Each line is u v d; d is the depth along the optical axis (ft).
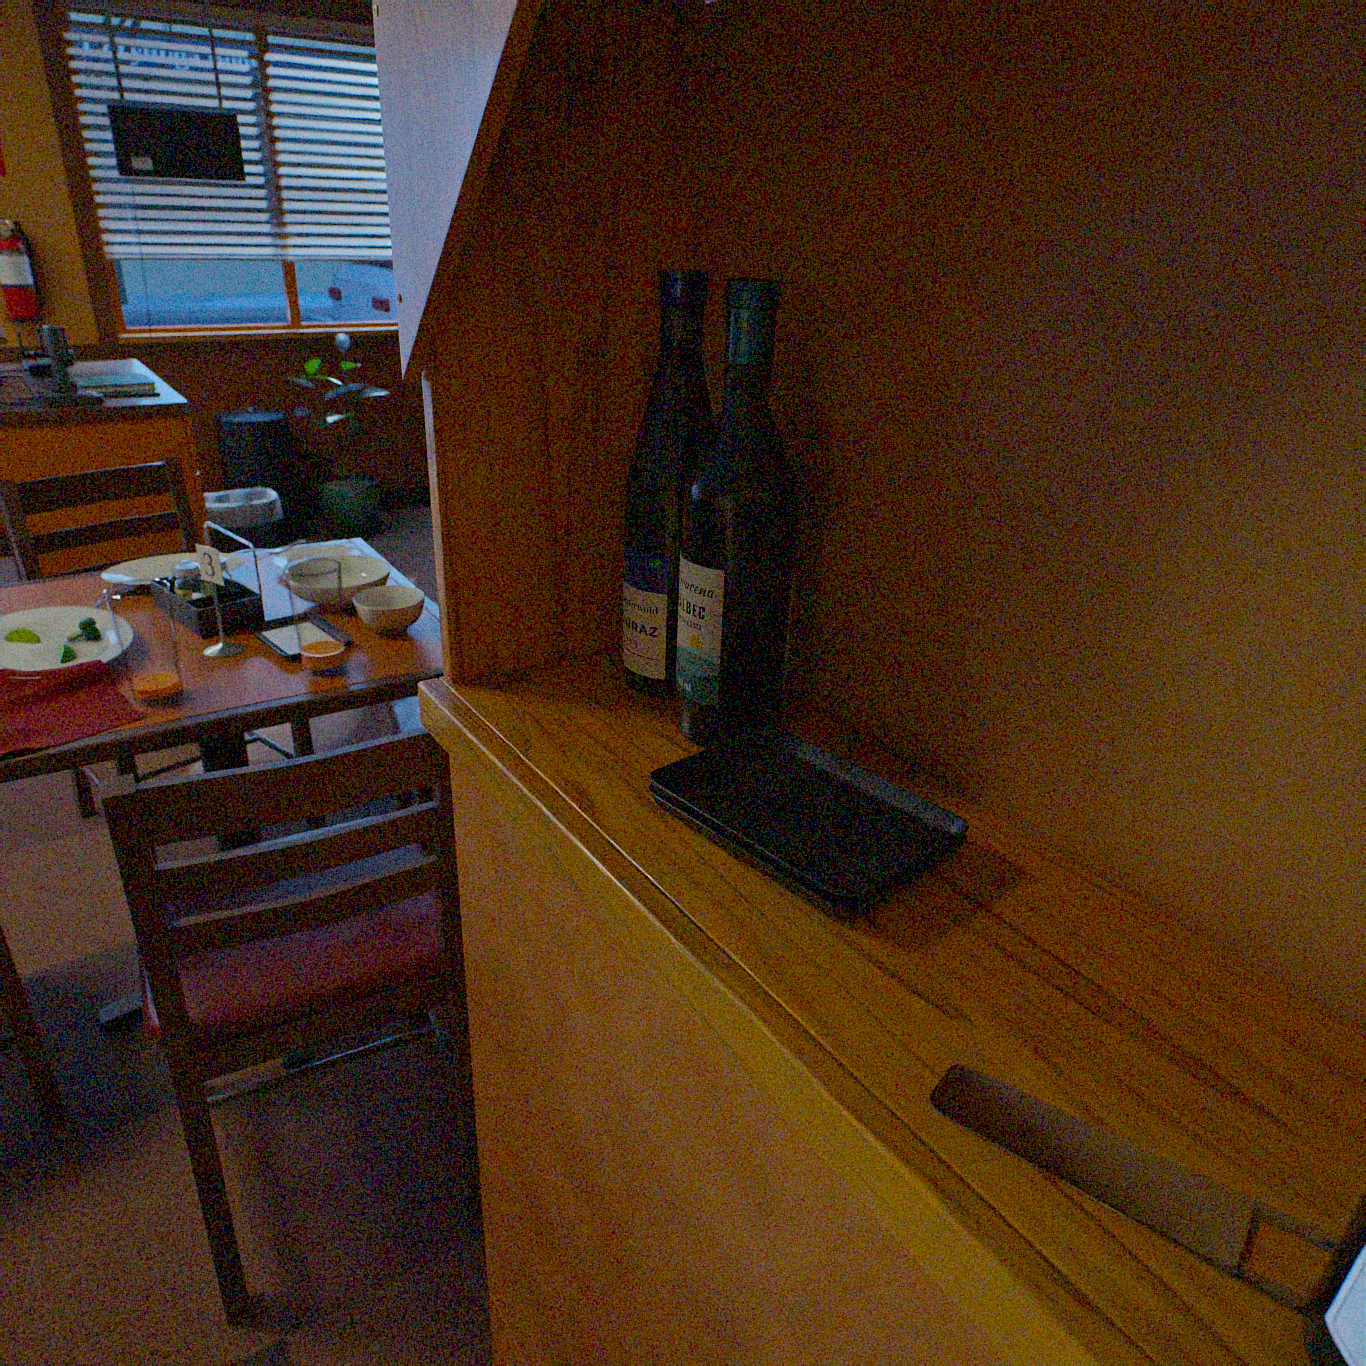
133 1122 5.540
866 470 2.207
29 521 8.740
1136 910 1.810
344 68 14.265
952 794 2.160
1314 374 1.429
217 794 3.619
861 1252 1.542
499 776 2.229
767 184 2.279
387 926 4.765
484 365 2.332
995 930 1.746
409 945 4.652
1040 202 1.727
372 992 4.528
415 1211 5.101
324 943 4.643
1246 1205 1.258
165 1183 5.202
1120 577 1.748
